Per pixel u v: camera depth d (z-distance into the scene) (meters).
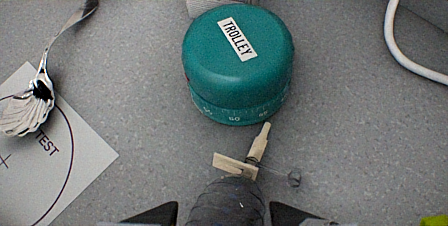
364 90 0.243
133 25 0.296
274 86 0.209
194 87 0.220
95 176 0.231
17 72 0.285
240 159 0.228
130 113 0.253
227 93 0.205
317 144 0.227
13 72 0.286
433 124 0.224
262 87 0.203
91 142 0.244
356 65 0.255
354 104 0.239
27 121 0.256
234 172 0.214
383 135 0.225
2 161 0.243
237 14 0.225
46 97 0.266
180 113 0.249
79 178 0.231
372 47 0.261
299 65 0.259
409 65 0.243
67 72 0.279
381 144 0.222
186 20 0.293
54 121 0.256
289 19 0.283
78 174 0.233
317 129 0.232
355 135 0.227
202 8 0.278
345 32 0.271
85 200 0.223
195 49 0.214
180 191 0.221
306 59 0.261
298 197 0.211
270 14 0.223
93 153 0.240
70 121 0.254
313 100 0.244
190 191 0.220
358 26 0.273
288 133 0.233
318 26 0.276
